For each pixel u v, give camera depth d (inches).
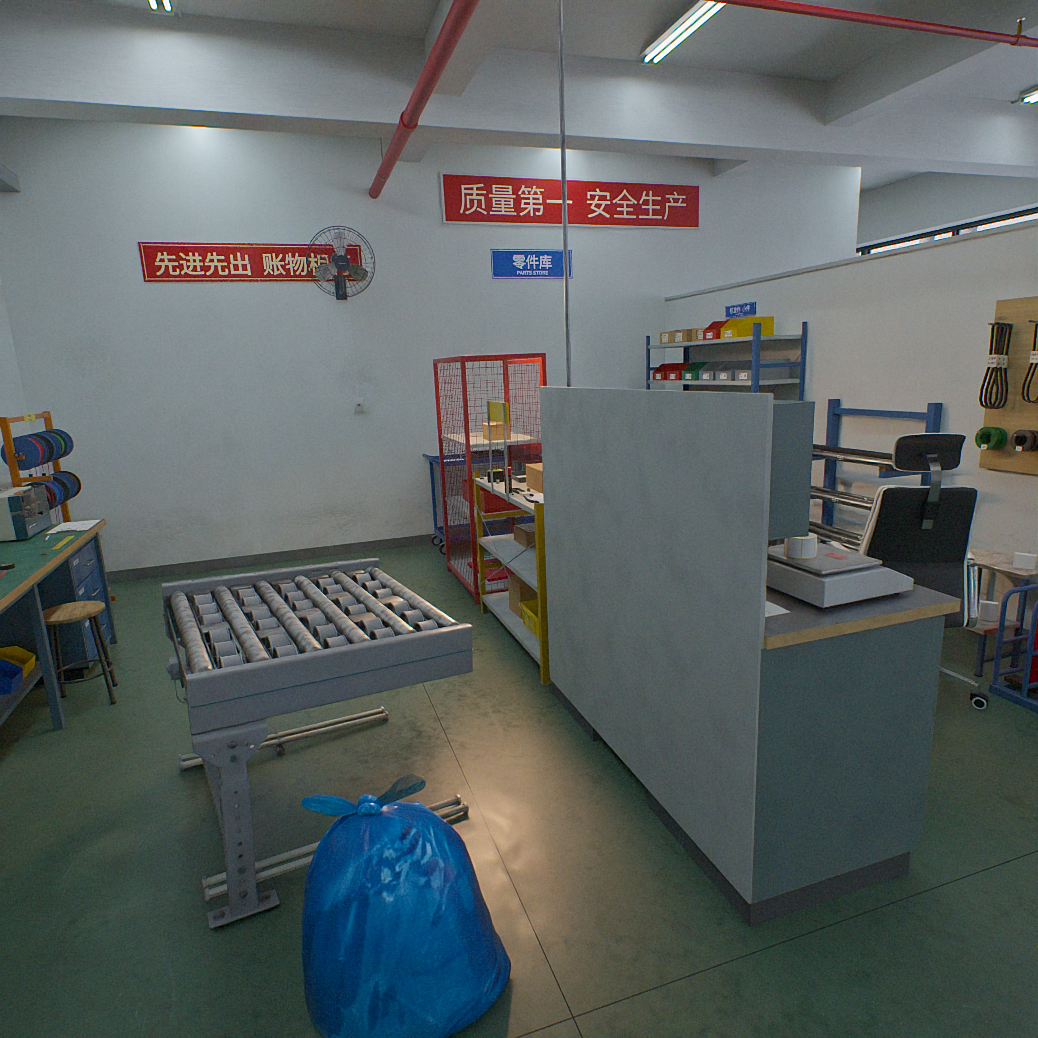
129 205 205.05
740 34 174.62
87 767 115.66
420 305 237.75
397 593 108.82
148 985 73.20
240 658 81.06
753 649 70.57
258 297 221.02
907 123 219.29
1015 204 281.41
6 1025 69.31
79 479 194.64
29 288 201.14
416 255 234.11
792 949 74.17
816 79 205.23
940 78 177.25
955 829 91.60
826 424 193.83
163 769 114.06
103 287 206.97
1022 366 139.27
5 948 78.88
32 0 144.32
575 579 115.48
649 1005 68.43
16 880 89.74
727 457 71.21
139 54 151.97
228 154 210.66
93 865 91.92
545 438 121.76
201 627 92.82
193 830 98.20
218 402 223.25
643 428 87.51
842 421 188.10
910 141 220.97
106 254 205.59
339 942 60.93
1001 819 93.14
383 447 243.16
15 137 193.31
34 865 92.42
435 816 68.79
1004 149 233.71
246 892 80.57
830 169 279.24
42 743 124.13
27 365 204.65
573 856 89.67
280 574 115.18
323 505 240.39
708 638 78.42
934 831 91.39
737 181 267.04
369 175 224.53
